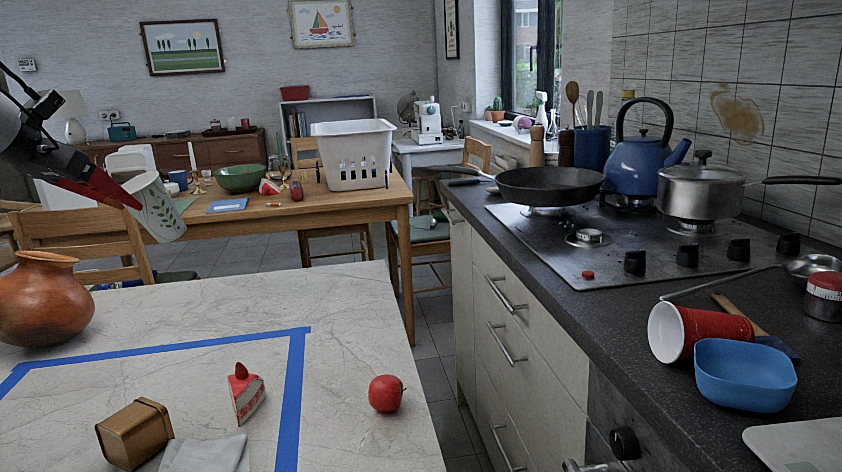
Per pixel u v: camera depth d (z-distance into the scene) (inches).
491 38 138.05
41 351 49.44
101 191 31.89
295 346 47.67
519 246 45.44
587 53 78.50
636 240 44.55
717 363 26.12
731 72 50.28
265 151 186.44
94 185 31.05
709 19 52.44
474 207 58.16
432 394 86.56
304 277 63.32
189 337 50.45
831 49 40.06
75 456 35.32
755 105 47.78
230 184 98.03
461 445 74.74
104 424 33.50
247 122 178.23
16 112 27.79
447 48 168.05
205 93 179.96
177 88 178.11
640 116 66.01
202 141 168.35
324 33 179.90
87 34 169.25
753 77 47.73
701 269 38.03
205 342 49.31
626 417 28.01
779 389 21.97
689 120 56.95
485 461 71.52
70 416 39.58
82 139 169.23
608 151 67.88
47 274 48.26
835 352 27.48
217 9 173.01
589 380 32.10
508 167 109.85
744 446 21.44
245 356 46.50
